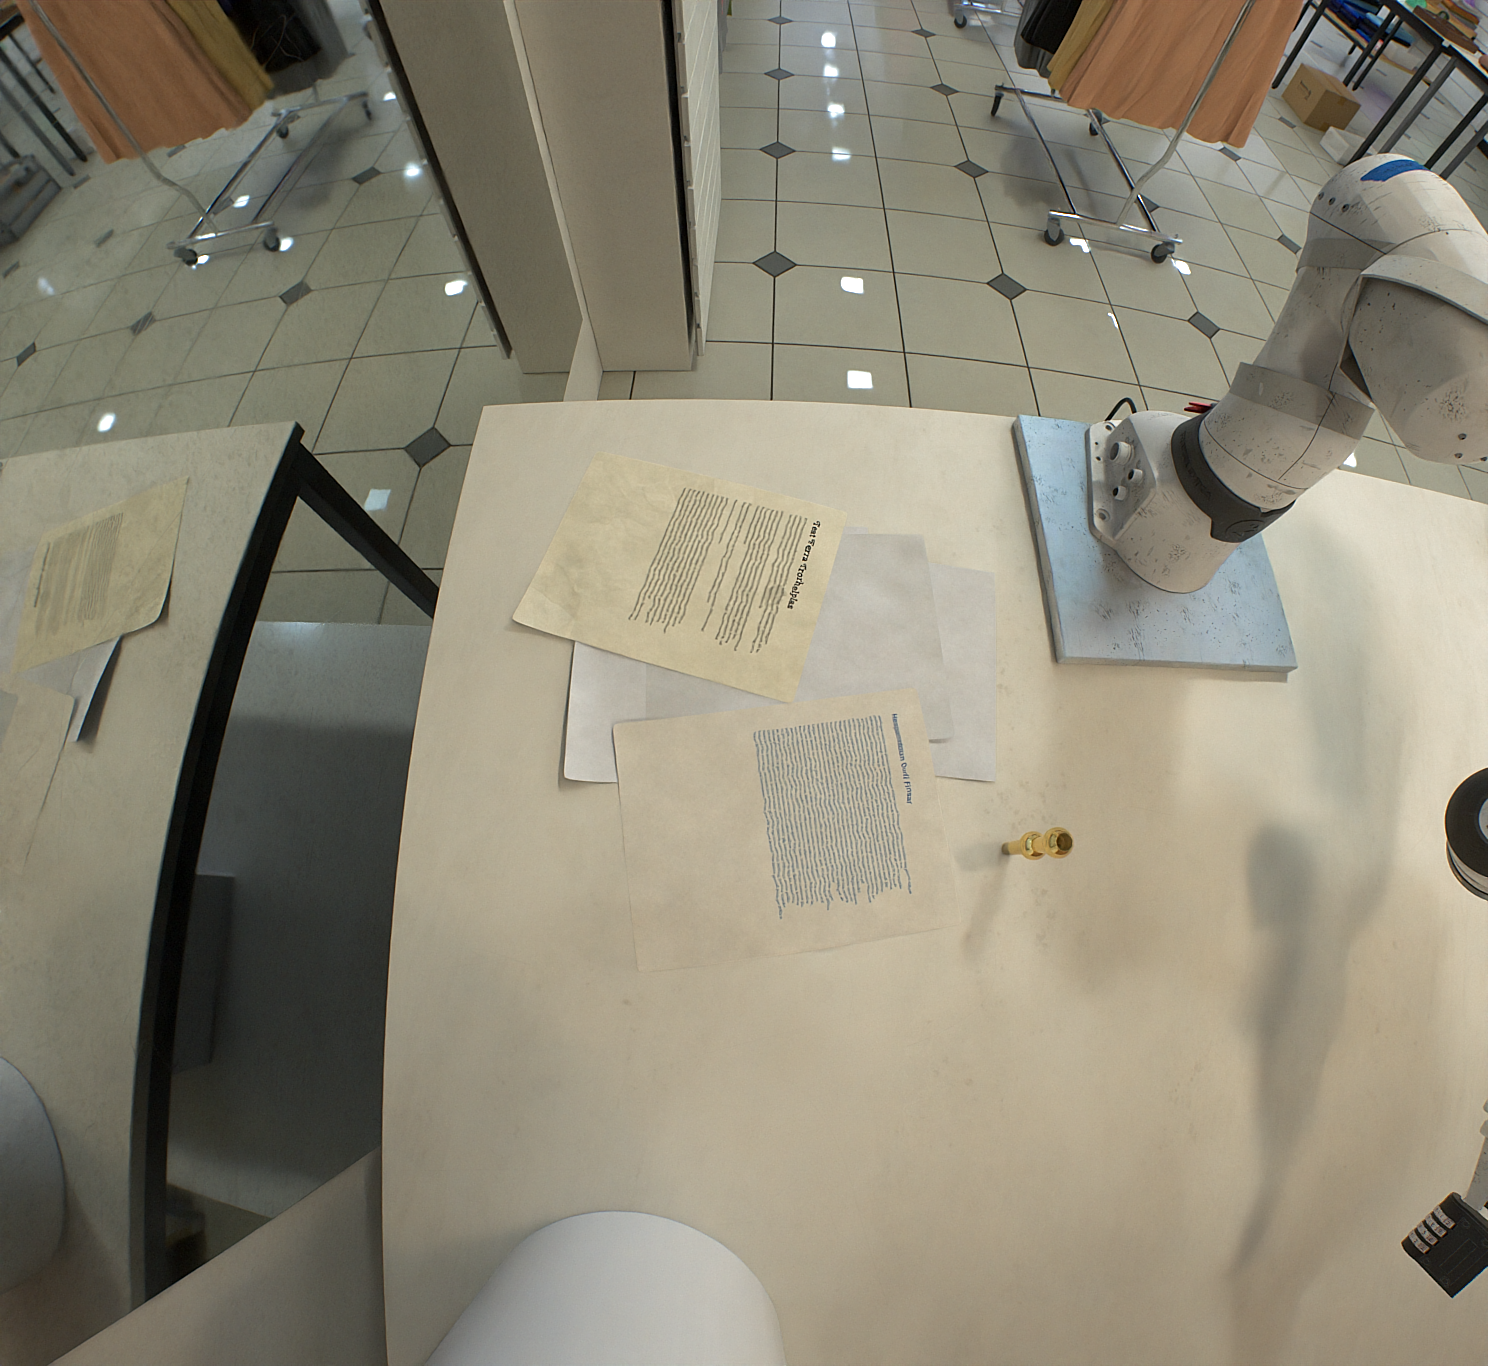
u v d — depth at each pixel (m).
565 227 1.196
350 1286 0.537
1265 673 0.573
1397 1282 0.384
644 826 0.520
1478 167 2.769
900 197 1.950
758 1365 0.299
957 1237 0.424
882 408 0.654
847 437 0.641
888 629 0.575
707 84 1.196
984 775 0.535
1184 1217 0.422
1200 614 0.571
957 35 2.499
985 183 2.009
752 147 2.035
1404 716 0.563
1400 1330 0.367
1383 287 0.265
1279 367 0.369
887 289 1.784
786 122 2.106
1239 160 2.261
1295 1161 0.431
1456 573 0.626
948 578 0.593
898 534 0.606
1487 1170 0.256
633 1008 0.478
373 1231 0.603
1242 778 0.540
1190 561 0.536
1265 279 1.944
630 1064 0.464
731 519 0.605
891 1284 0.412
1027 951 0.494
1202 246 1.976
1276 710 0.562
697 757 0.537
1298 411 0.368
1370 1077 0.451
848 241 1.855
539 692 0.553
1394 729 0.558
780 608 0.578
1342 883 0.509
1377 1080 0.450
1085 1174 0.437
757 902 0.504
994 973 0.489
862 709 0.551
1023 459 0.631
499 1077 0.457
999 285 1.814
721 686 0.556
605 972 0.485
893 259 1.832
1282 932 0.496
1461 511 0.660
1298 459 0.387
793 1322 0.402
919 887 0.509
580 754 0.528
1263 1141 0.439
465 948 0.487
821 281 1.786
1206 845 0.521
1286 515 0.635
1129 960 0.491
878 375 1.668
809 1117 0.454
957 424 0.651
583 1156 0.441
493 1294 0.325
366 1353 0.535
